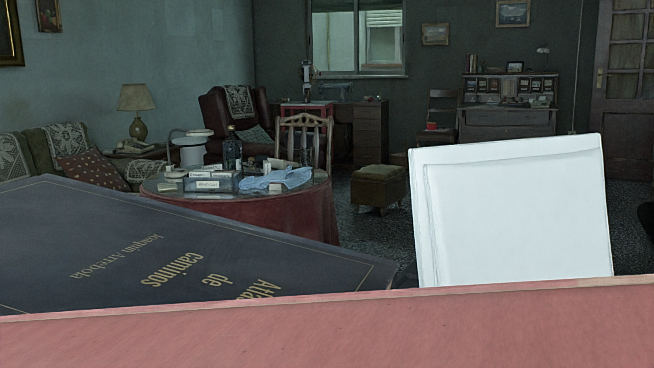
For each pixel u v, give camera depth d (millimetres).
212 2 6349
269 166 2878
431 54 6758
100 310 158
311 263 327
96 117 4698
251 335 125
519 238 1354
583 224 1416
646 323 100
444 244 1290
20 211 338
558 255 1388
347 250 353
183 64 5861
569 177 1407
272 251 335
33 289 257
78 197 373
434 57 6755
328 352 111
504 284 125
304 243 356
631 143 6038
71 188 388
